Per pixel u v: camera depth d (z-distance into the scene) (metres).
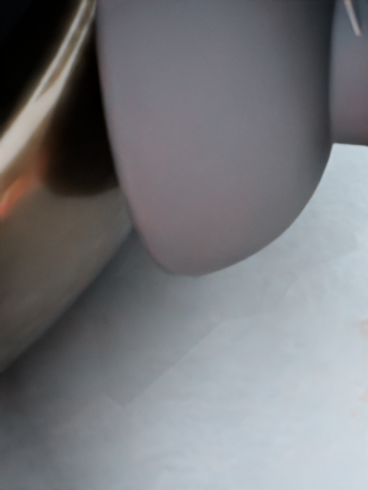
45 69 0.054
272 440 0.079
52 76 0.054
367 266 0.090
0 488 0.077
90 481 0.077
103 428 0.080
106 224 0.065
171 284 0.089
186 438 0.079
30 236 0.057
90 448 0.079
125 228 0.070
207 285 0.089
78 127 0.055
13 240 0.056
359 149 0.100
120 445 0.079
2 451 0.079
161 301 0.088
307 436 0.079
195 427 0.080
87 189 0.059
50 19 0.054
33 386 0.082
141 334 0.086
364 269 0.090
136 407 0.081
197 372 0.083
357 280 0.089
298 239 0.093
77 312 0.087
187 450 0.078
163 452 0.078
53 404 0.081
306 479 0.077
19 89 0.053
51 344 0.085
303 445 0.079
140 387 0.082
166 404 0.081
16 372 0.083
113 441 0.079
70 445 0.079
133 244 0.092
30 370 0.083
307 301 0.088
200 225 0.052
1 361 0.068
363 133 0.059
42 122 0.054
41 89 0.054
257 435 0.079
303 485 0.076
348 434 0.079
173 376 0.083
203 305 0.088
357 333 0.086
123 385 0.082
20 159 0.054
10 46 0.054
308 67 0.051
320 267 0.090
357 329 0.086
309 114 0.053
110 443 0.079
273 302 0.088
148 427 0.080
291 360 0.084
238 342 0.085
